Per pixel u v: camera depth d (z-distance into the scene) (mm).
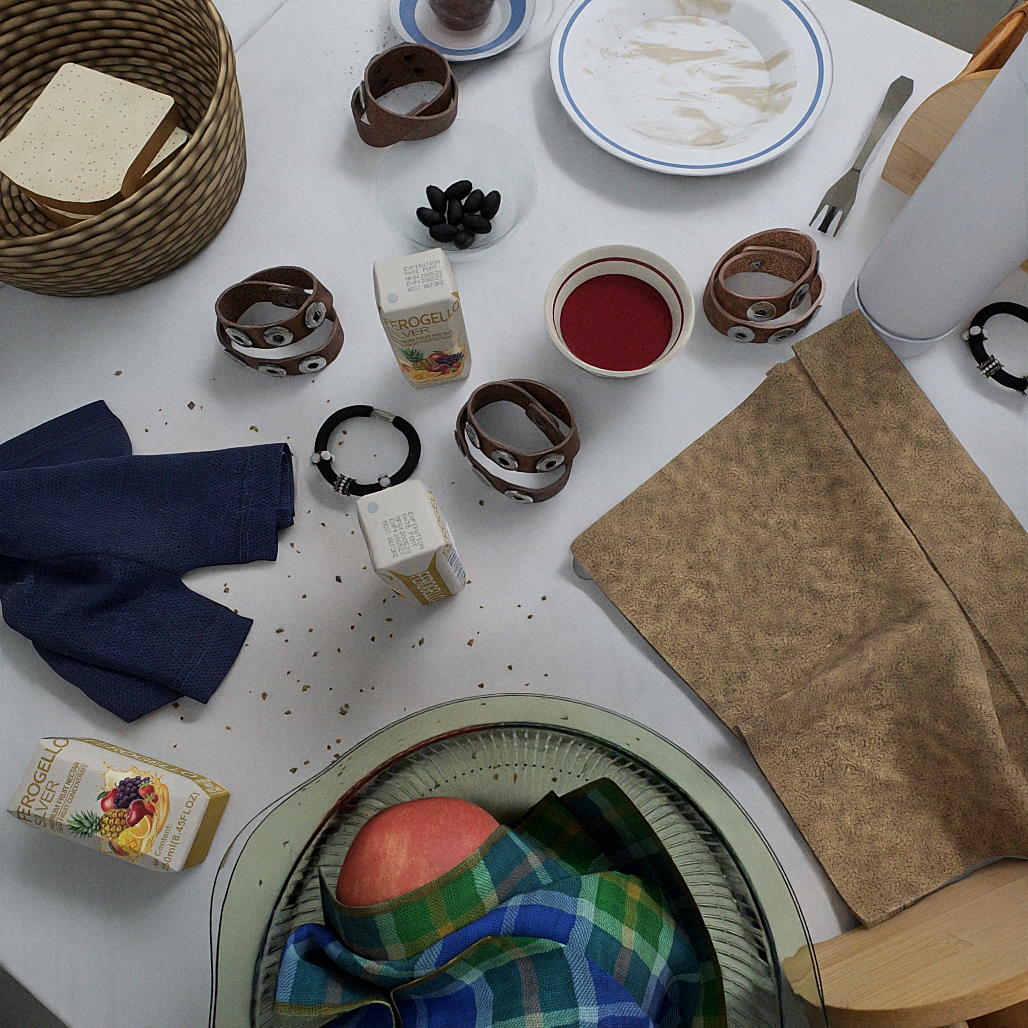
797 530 460
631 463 480
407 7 584
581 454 482
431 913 309
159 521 462
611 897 334
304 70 581
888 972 335
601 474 478
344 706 437
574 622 450
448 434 488
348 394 498
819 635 441
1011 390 490
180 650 437
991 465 475
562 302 487
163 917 407
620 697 437
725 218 534
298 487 479
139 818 382
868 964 350
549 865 347
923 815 411
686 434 485
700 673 435
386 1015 319
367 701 439
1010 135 333
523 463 443
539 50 583
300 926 337
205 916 407
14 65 557
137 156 502
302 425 492
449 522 470
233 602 458
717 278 490
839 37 582
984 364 483
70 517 448
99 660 430
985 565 447
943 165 380
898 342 476
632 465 480
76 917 408
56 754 393
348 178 550
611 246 481
